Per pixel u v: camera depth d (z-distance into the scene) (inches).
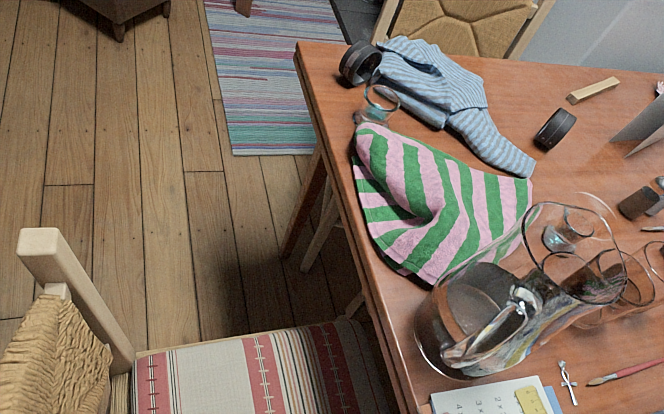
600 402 21.88
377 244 22.83
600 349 23.69
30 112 56.13
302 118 68.94
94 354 20.68
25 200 49.65
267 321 49.80
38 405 15.18
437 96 28.85
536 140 32.69
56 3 68.14
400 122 29.44
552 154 32.29
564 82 38.73
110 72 63.52
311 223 59.04
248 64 72.42
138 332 45.34
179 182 56.61
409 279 22.72
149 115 61.21
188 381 26.30
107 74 63.16
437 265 22.07
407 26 45.47
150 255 50.20
